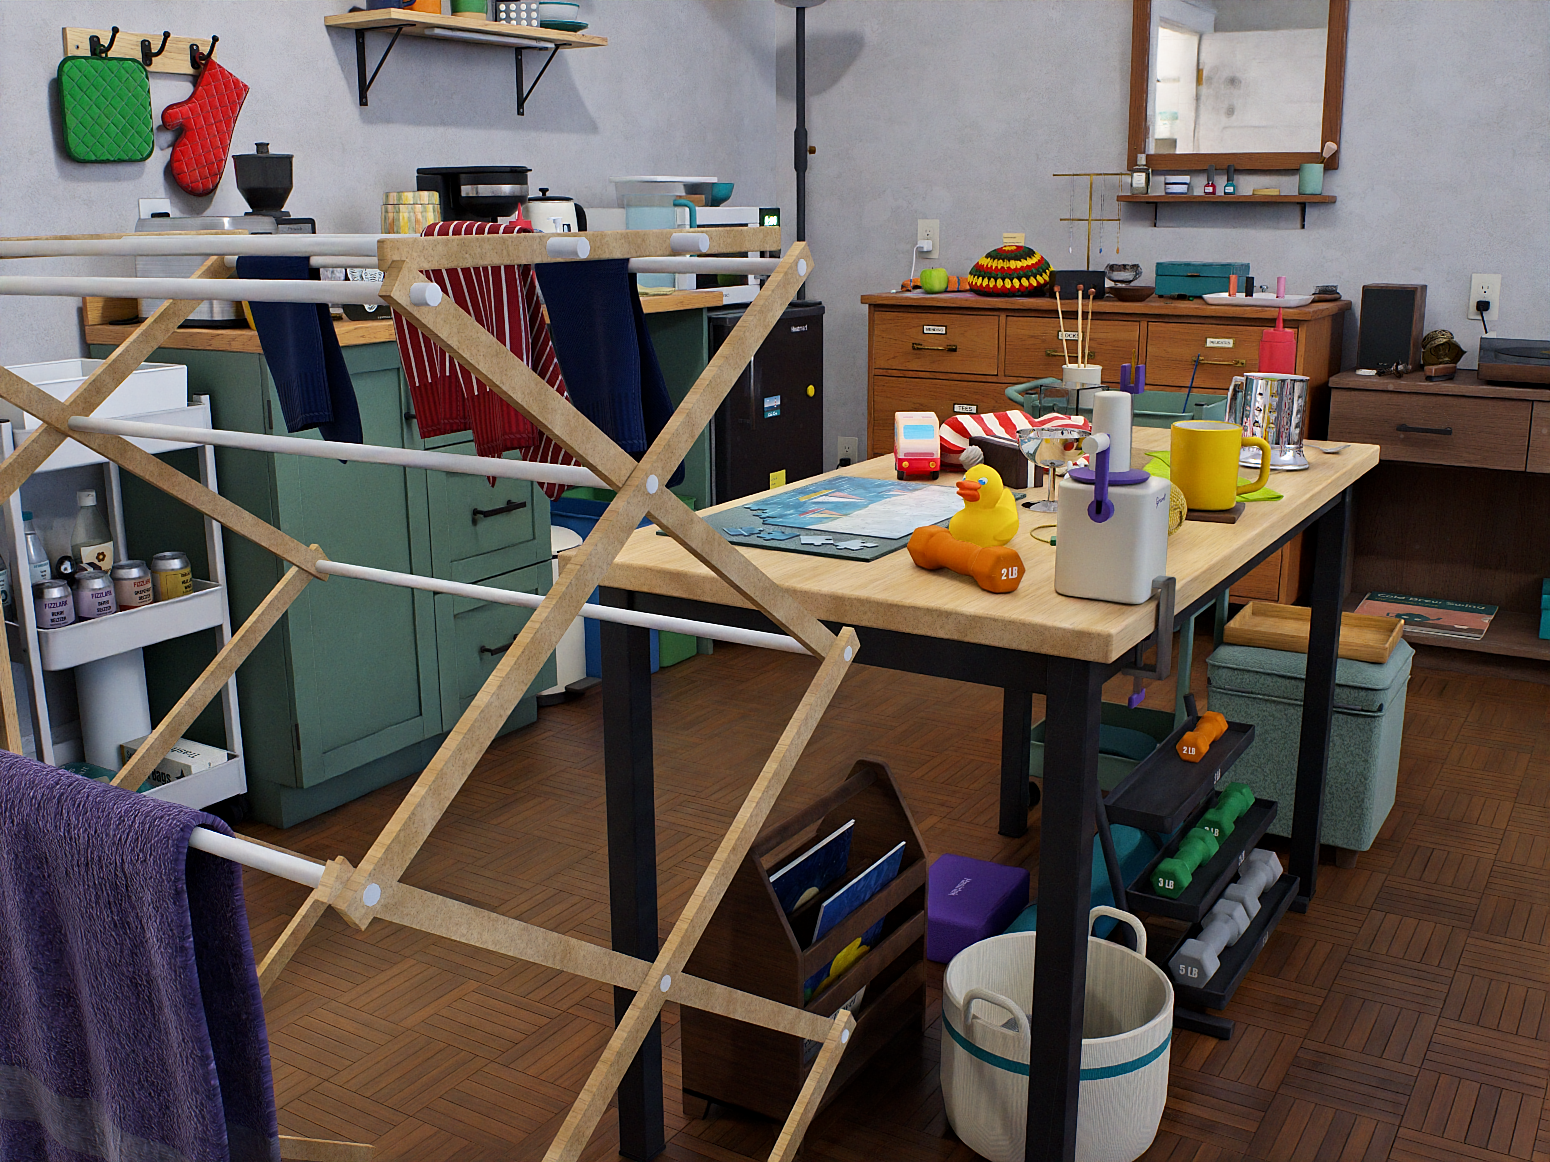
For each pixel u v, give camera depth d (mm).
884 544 1608
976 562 1425
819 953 1770
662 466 1013
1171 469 1770
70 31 2645
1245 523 1729
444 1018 2106
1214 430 1721
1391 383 3506
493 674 906
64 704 2832
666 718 3349
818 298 4732
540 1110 1888
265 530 1531
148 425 1269
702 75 4318
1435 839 2671
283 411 1440
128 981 948
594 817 2807
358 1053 2016
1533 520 3762
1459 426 3458
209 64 2874
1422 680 3571
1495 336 3737
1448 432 3440
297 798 2771
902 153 4477
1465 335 3773
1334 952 2269
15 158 2607
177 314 1421
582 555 958
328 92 3182
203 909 947
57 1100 1027
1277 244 3970
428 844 2688
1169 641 1405
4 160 2590
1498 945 2279
